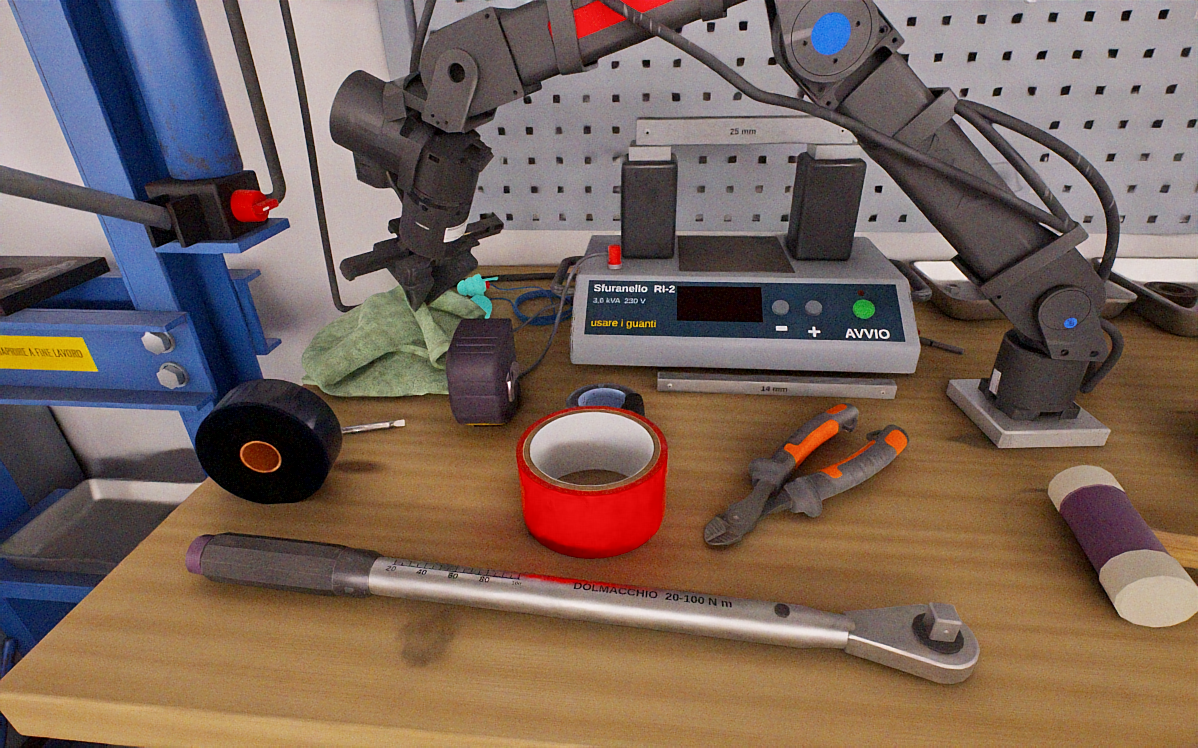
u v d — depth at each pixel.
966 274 0.480
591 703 0.322
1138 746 0.296
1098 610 0.365
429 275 0.571
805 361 0.605
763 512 0.433
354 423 0.560
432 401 0.590
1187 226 0.784
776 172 0.805
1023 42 0.708
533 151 0.824
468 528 0.438
